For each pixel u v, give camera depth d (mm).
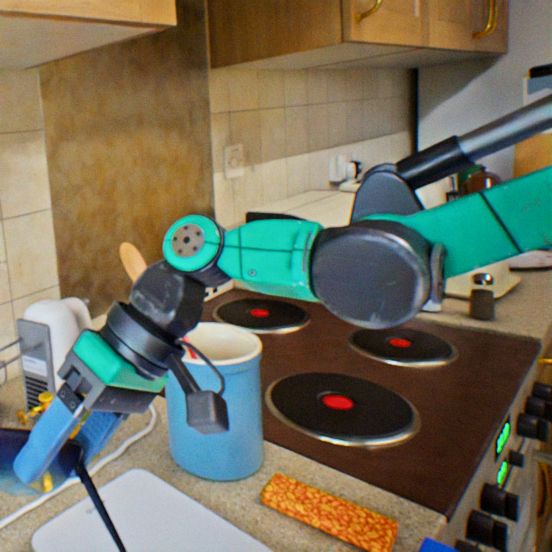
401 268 237
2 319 904
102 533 518
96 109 1019
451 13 1435
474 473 584
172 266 331
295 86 1541
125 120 1073
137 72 1089
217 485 593
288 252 284
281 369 858
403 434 650
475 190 1840
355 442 646
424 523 509
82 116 996
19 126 907
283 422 709
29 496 609
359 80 1840
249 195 1405
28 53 749
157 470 630
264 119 1436
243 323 1046
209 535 501
